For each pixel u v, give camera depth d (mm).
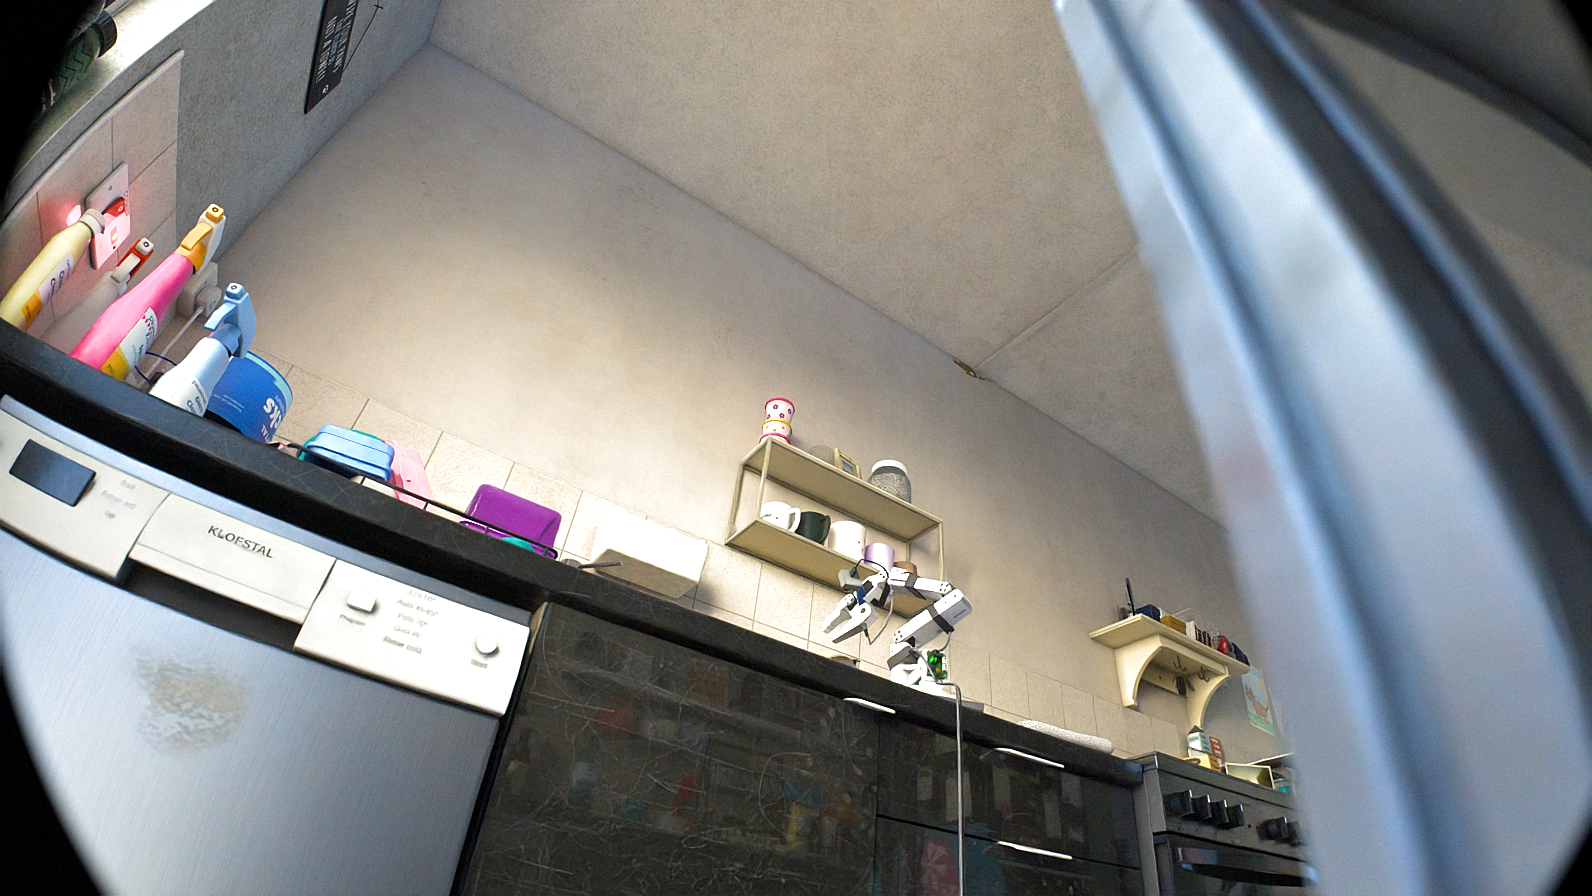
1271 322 119
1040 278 2518
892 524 2101
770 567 1815
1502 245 2206
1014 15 1862
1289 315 105
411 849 633
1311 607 90
